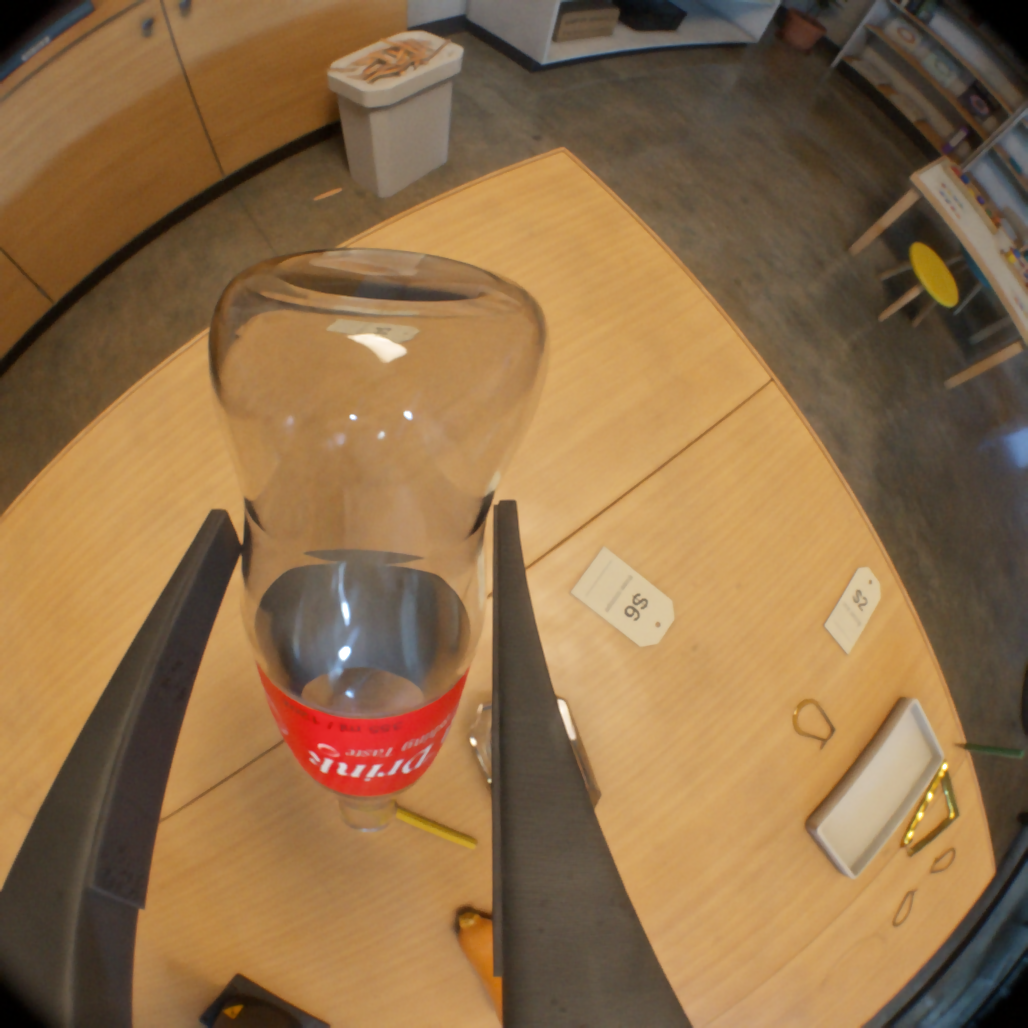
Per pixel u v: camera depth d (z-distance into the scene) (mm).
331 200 1336
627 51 1603
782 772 312
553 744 71
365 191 1353
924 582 1359
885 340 1498
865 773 315
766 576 333
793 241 1515
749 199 1525
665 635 318
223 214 1295
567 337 344
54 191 764
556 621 312
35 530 278
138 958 228
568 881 56
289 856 268
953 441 1476
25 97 450
